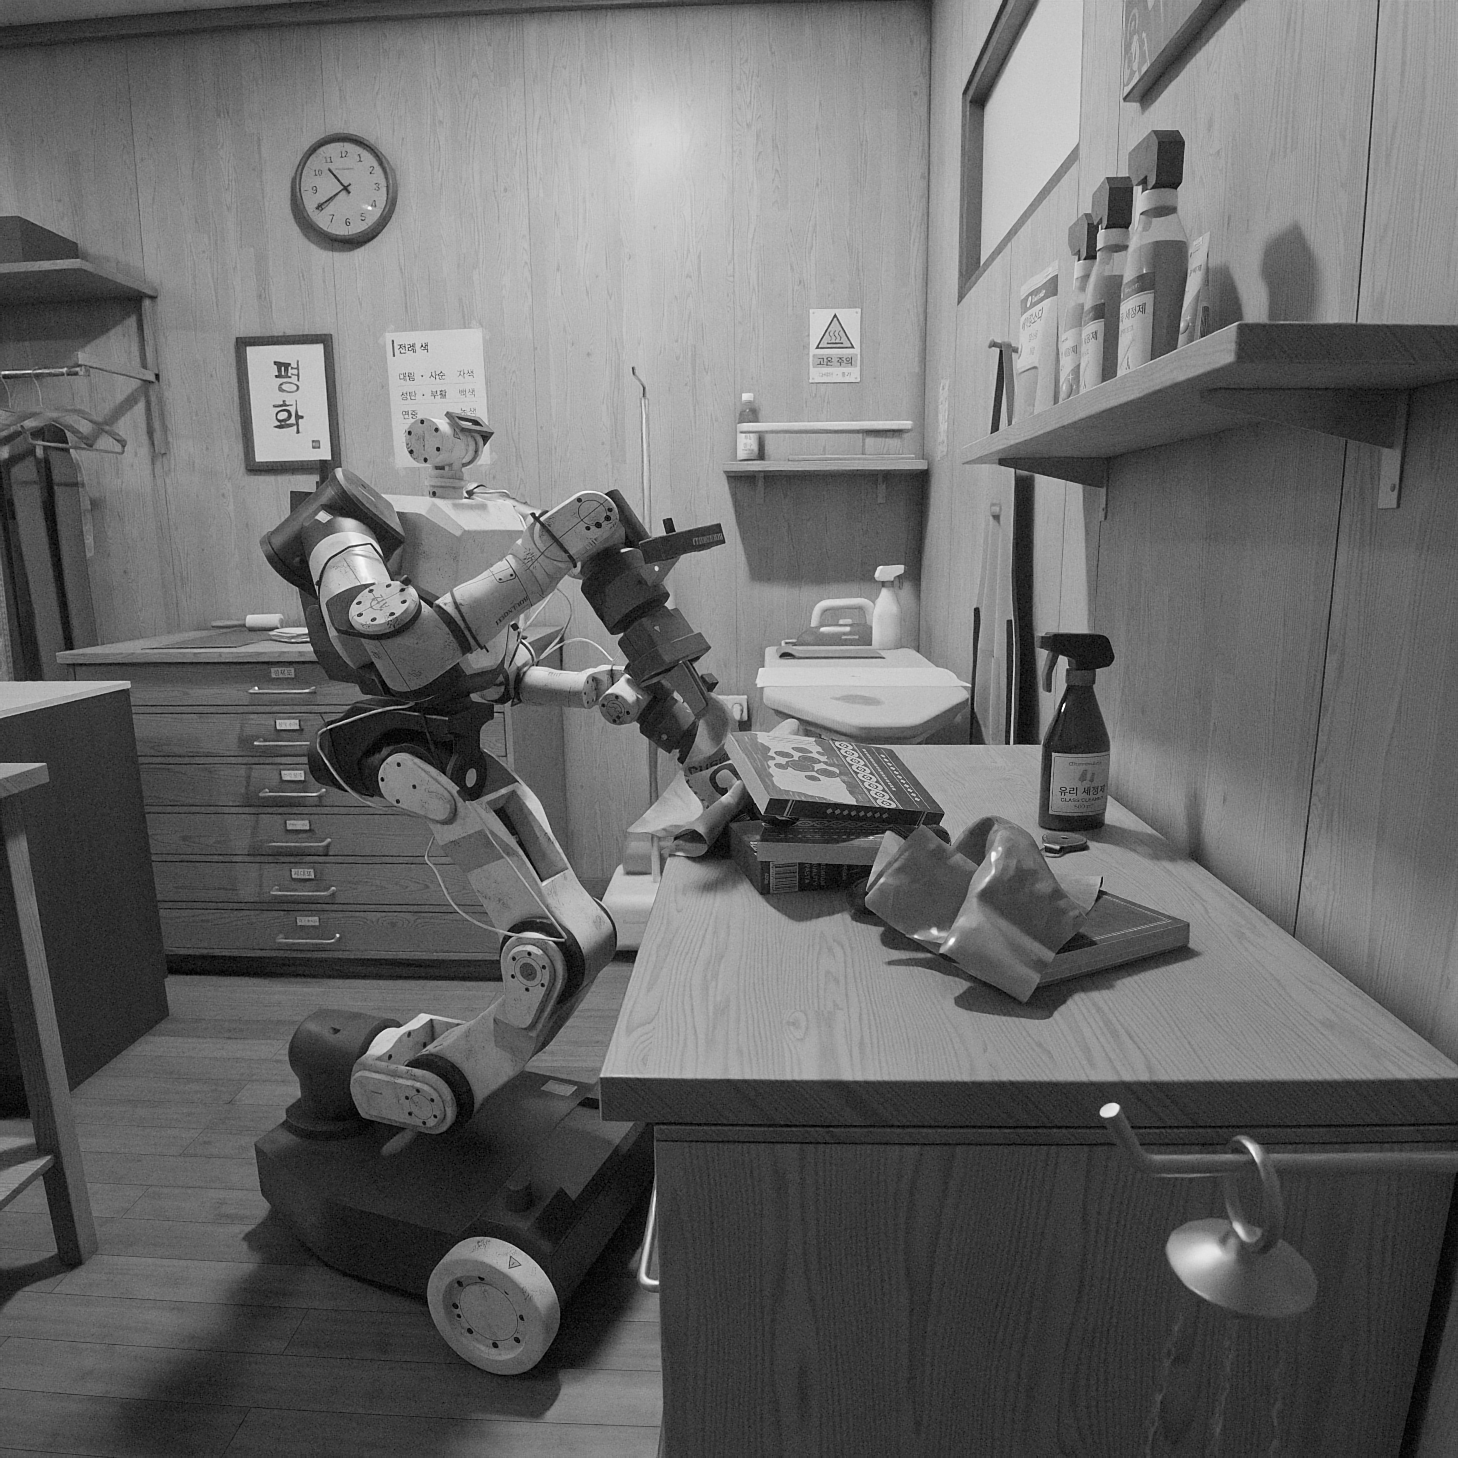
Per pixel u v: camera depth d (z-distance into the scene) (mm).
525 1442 1302
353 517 1247
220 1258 1645
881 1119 634
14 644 2722
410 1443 1298
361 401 3018
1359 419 713
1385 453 726
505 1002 1520
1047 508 1652
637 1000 742
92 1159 1911
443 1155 1661
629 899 2792
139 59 2841
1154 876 996
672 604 2733
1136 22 1152
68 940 2151
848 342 2924
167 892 2687
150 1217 1745
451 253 2921
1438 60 653
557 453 3026
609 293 2927
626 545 1226
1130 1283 652
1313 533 834
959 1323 663
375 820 2620
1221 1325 656
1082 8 1563
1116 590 1323
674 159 2845
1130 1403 672
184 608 3170
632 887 2863
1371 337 593
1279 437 889
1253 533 941
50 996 1560
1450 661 661
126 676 2569
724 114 2815
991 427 1881
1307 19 817
